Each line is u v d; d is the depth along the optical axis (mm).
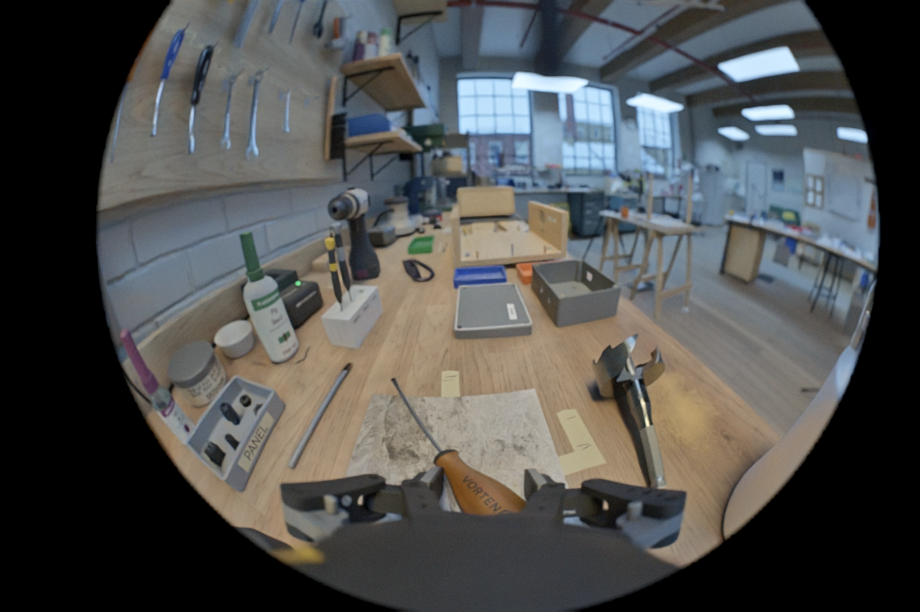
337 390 173
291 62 346
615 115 4561
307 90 445
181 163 123
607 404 158
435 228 969
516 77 3204
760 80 1838
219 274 230
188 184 145
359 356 232
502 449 126
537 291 372
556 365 221
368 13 730
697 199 3575
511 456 119
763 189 3768
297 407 136
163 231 104
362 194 439
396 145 873
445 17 1271
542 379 203
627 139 4526
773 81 1490
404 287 429
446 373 217
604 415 147
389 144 831
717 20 1092
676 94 4354
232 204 273
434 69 3249
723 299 1505
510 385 199
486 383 203
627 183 2016
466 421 154
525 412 161
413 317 327
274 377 161
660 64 3255
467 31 2599
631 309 307
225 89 179
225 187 251
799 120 1717
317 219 600
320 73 485
